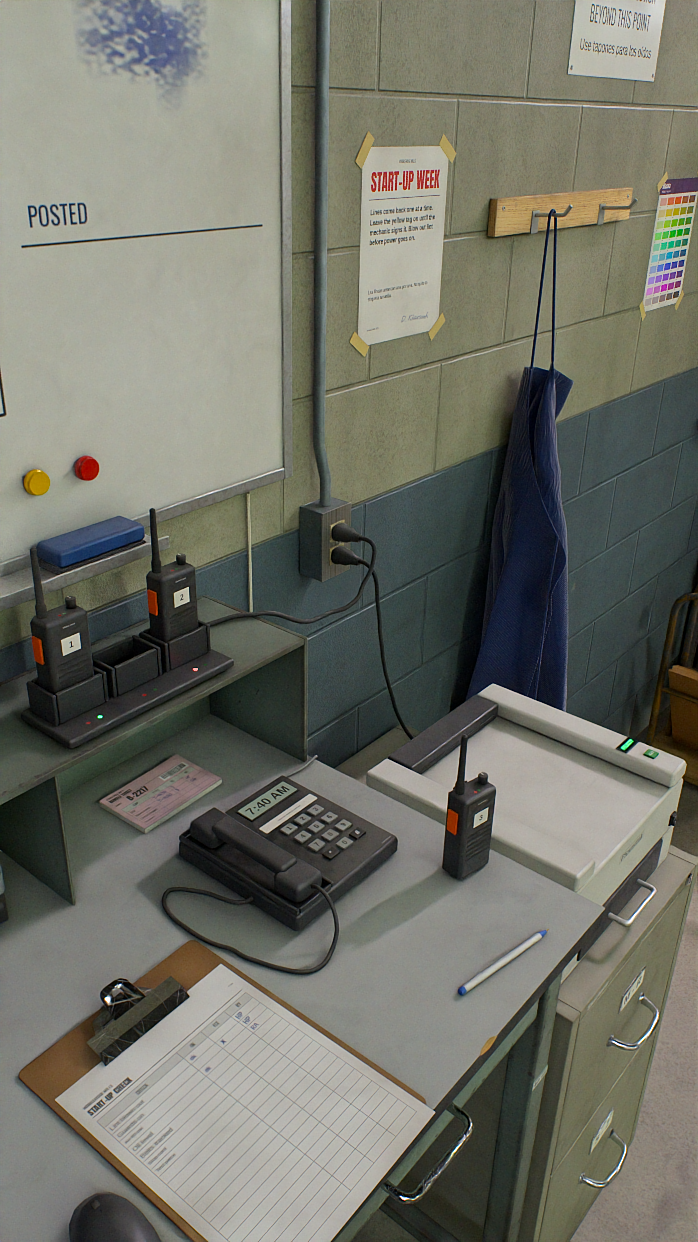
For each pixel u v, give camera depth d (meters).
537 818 1.444
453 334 1.718
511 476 1.941
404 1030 0.995
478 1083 1.095
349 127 1.367
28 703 1.156
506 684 2.098
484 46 1.538
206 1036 0.980
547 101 1.717
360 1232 1.789
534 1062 1.241
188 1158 0.865
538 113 1.708
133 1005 0.997
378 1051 0.972
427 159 1.516
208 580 1.433
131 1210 0.795
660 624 3.083
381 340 1.567
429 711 2.083
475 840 1.174
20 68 0.970
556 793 1.499
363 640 1.801
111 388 1.173
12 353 1.059
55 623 1.051
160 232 1.158
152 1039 0.975
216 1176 0.850
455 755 1.584
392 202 1.485
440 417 1.767
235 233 1.246
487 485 1.974
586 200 1.892
